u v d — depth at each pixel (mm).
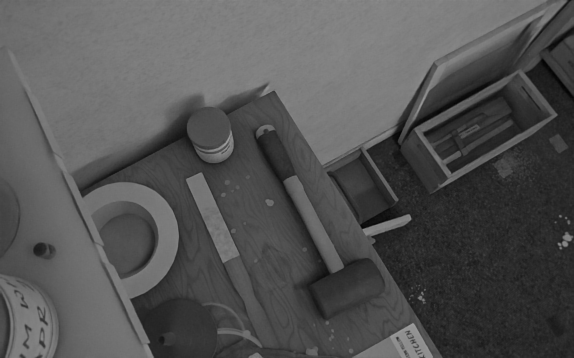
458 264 1611
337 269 741
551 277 1594
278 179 820
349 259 780
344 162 1663
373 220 1658
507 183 1687
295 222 799
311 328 751
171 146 840
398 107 1492
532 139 1732
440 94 1473
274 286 770
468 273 1602
